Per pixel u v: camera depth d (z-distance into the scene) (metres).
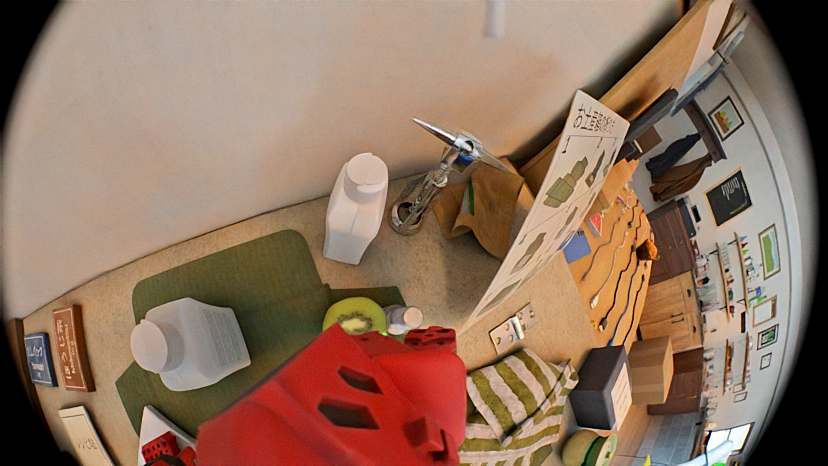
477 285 0.293
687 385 0.896
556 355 0.292
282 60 0.104
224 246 0.204
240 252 0.206
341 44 0.113
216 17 0.057
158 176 0.111
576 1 0.110
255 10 0.067
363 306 0.201
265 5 0.067
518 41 0.157
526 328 0.290
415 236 0.290
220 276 0.189
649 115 0.250
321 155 0.208
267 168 0.184
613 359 0.252
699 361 0.885
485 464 0.176
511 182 0.327
